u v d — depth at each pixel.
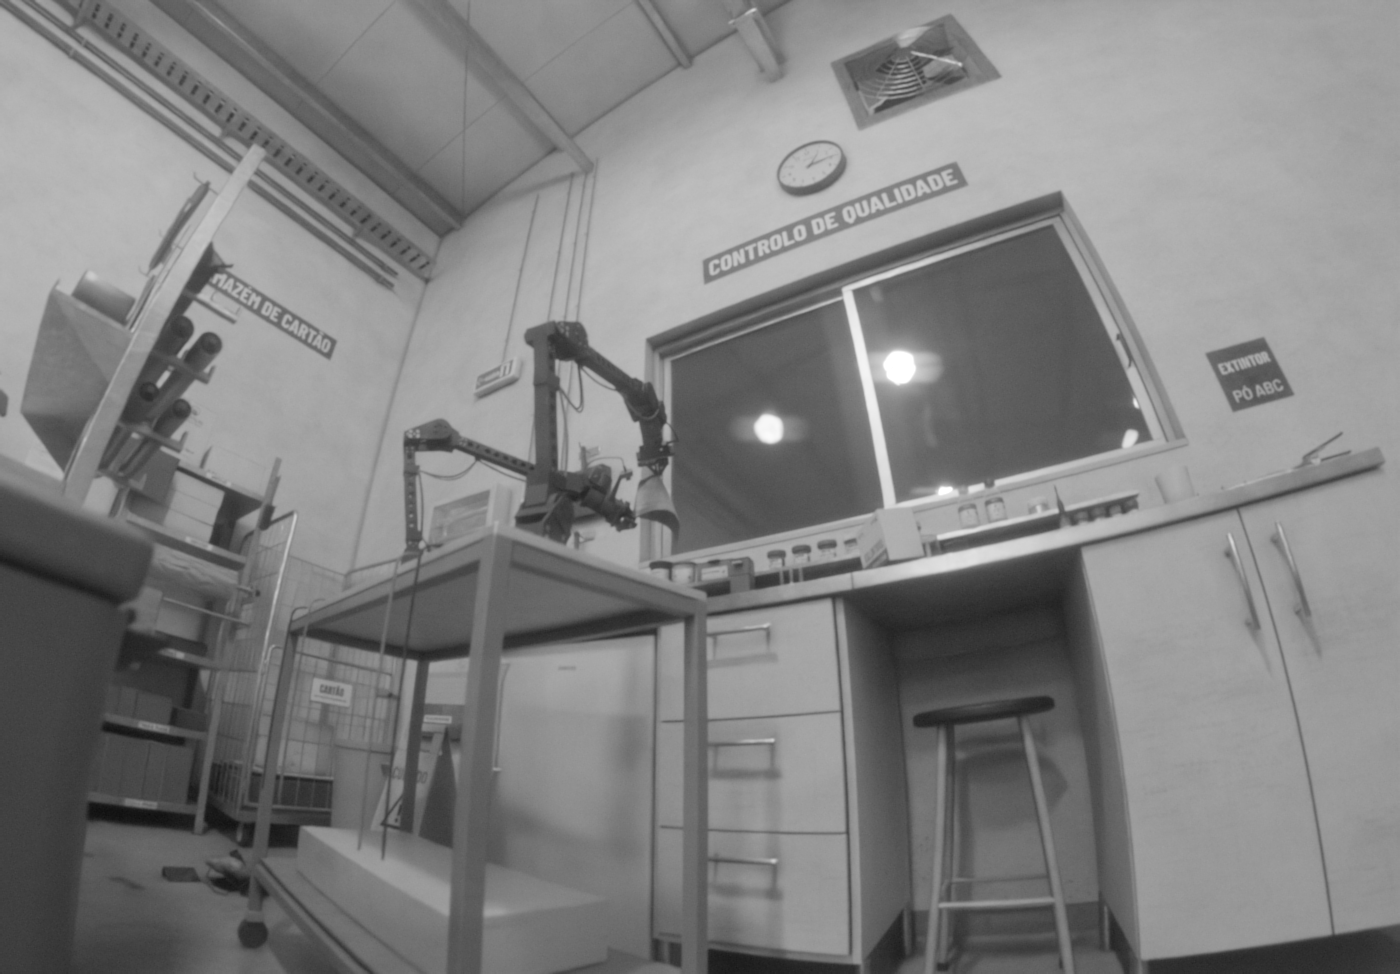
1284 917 0.507
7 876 0.200
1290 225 1.280
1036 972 0.908
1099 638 0.871
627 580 0.849
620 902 1.155
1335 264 1.162
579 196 3.725
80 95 2.262
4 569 0.250
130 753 1.766
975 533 1.483
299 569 3.136
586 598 0.960
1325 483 0.702
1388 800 0.478
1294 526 0.710
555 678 1.517
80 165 2.277
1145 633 0.814
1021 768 1.285
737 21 2.762
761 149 2.883
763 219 2.648
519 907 0.703
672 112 3.561
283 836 2.250
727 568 1.892
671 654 1.331
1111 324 1.652
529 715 1.513
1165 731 0.735
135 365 0.742
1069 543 0.940
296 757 2.338
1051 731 1.280
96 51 2.304
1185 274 1.467
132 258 2.534
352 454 3.646
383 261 4.198
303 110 3.637
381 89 3.647
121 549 0.318
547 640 1.186
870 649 1.319
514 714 1.543
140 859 1.336
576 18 3.456
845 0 3.101
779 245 2.517
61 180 2.184
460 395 3.496
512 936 0.658
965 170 2.114
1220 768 0.659
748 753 1.135
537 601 0.988
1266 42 1.462
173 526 2.181
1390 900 0.423
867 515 1.954
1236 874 0.578
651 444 1.615
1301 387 1.157
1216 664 0.723
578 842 1.276
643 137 3.615
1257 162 1.396
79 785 0.260
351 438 3.665
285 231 3.467
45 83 2.078
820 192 2.516
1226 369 1.308
